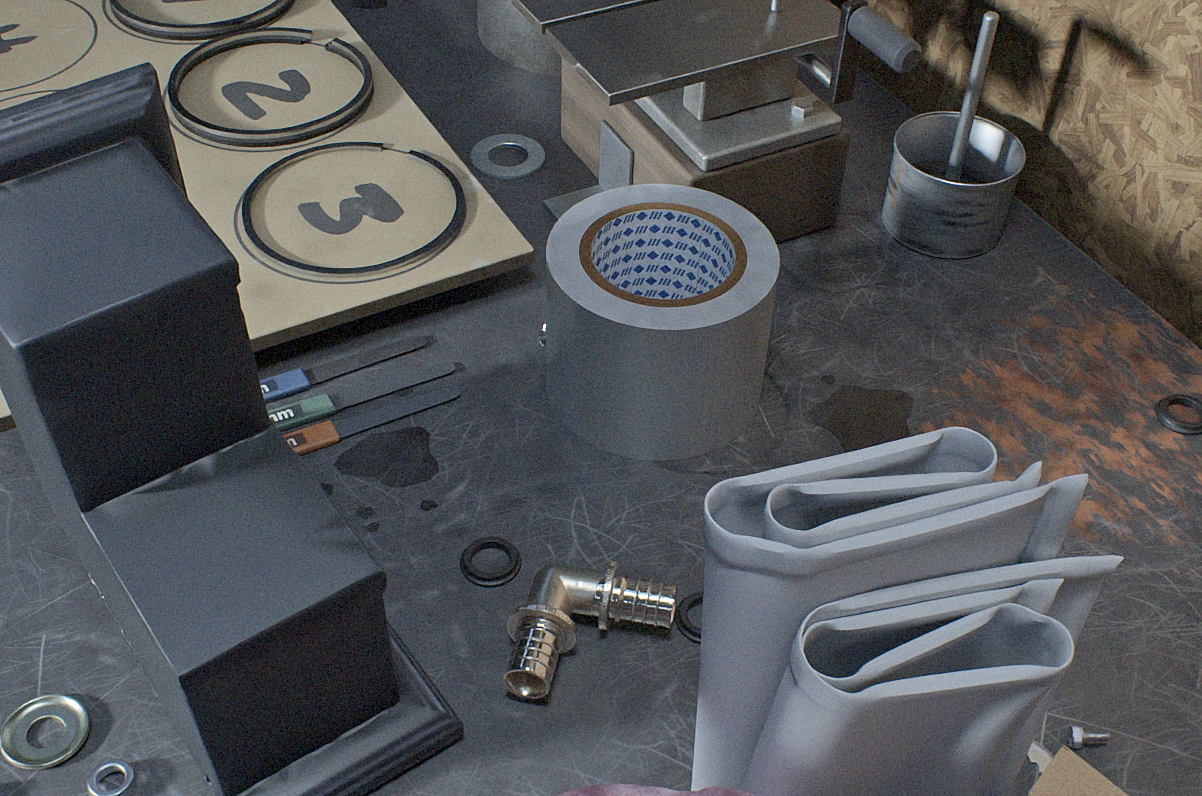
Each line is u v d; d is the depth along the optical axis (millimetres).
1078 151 907
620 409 754
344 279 831
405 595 704
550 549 729
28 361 521
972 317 874
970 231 898
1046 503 456
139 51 1003
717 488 454
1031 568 469
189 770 630
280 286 825
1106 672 686
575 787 631
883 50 747
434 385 813
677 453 774
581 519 744
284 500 589
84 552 660
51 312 526
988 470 455
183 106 955
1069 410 817
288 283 827
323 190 893
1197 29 793
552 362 779
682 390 741
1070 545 744
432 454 774
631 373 733
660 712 661
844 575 447
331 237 859
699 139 848
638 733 652
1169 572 733
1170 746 658
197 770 631
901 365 840
